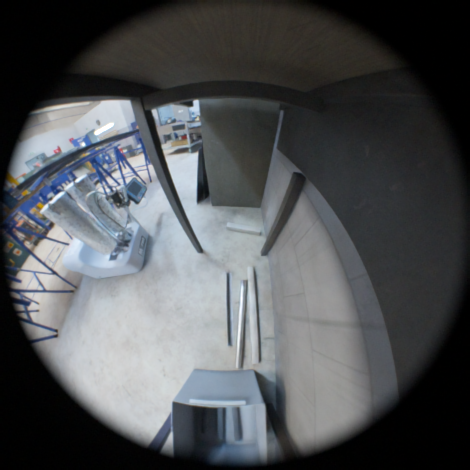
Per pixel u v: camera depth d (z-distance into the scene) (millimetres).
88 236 320
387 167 81
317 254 291
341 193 186
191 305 585
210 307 591
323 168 235
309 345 218
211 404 137
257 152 727
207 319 542
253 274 710
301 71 100
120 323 404
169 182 354
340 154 170
